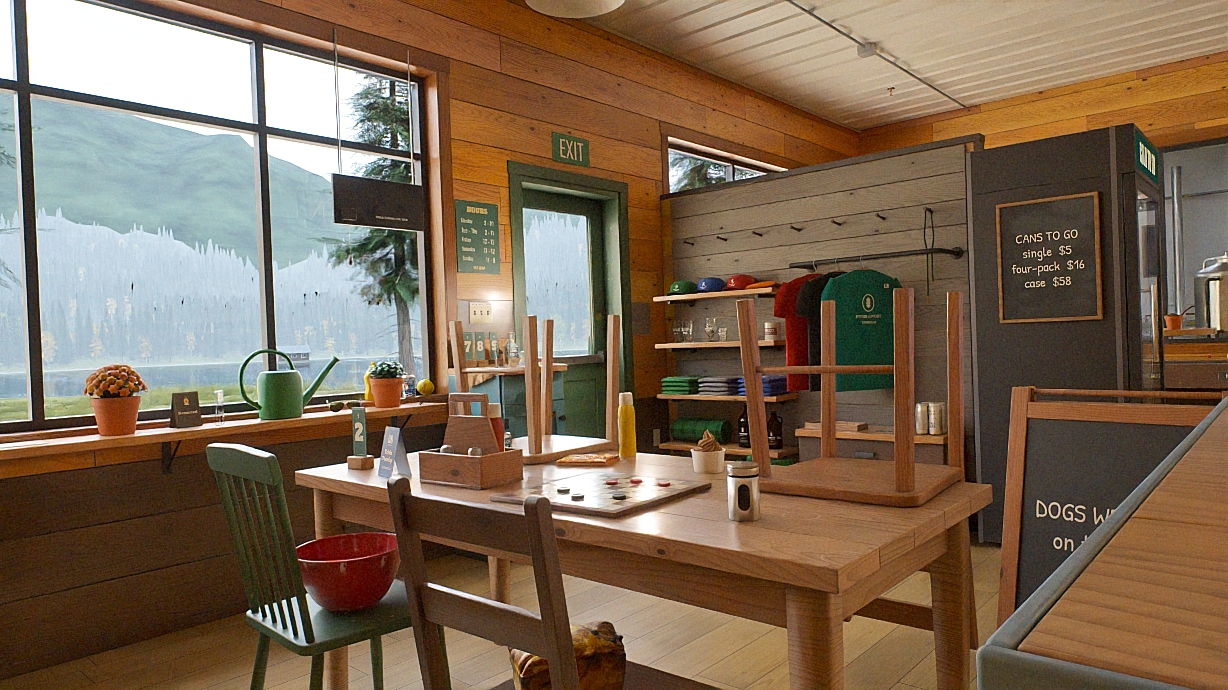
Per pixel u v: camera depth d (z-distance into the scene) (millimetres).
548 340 2887
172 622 3148
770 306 4999
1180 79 6304
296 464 3546
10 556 2762
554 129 4815
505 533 1162
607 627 1429
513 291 4532
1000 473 3870
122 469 3027
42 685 2687
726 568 1352
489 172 4425
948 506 1603
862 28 5354
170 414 3097
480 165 4378
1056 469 2299
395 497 1313
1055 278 3662
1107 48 5960
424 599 1335
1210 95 6178
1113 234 3518
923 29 5441
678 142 5854
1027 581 2300
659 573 1528
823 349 2132
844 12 5100
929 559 1689
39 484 2828
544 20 4774
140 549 3068
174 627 3153
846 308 4218
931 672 2525
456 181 4250
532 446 2383
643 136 5466
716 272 5266
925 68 6259
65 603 2879
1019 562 2327
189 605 3195
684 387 5129
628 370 5277
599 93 5132
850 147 7965
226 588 3305
